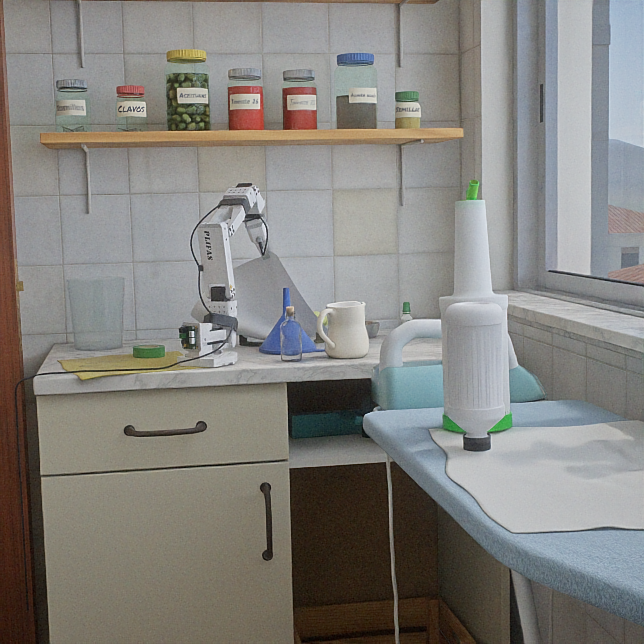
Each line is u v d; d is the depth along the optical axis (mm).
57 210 2307
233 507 1958
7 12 2246
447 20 2410
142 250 2348
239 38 2334
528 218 2305
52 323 2331
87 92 2291
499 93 2295
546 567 928
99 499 1914
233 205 2028
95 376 1853
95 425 1899
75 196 2310
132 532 1931
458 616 2389
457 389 1301
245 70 2188
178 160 2340
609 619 1762
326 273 2425
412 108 2286
